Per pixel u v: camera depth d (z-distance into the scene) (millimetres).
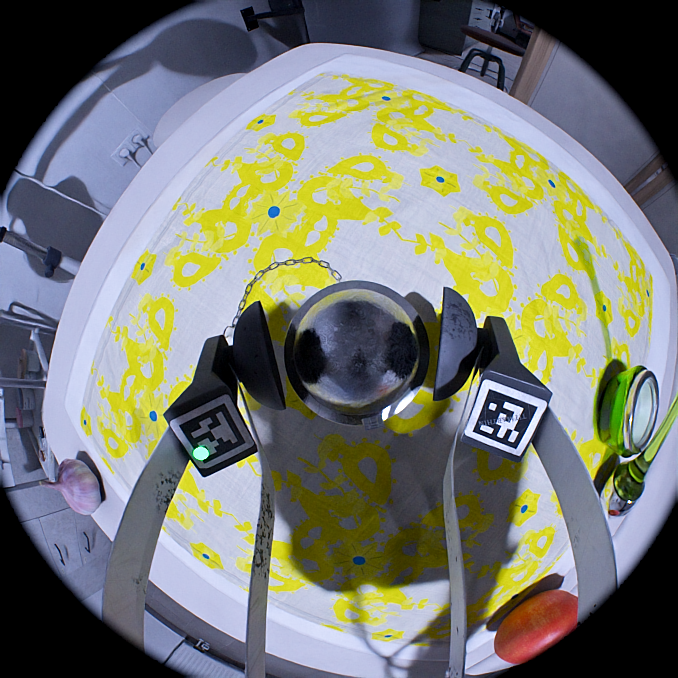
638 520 85
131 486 131
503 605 97
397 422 126
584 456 111
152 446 133
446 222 136
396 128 147
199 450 59
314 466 126
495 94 154
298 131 153
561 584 92
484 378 58
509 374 54
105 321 149
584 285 124
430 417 125
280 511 124
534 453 116
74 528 413
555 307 125
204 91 415
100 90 217
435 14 660
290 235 141
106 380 142
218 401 61
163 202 156
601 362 117
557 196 133
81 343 150
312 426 128
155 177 165
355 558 117
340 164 145
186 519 126
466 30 413
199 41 353
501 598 100
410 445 124
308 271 137
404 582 112
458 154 141
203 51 419
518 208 134
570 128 225
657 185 147
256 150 153
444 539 115
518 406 53
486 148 141
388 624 106
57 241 463
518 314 127
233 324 134
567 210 131
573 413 116
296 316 109
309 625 110
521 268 129
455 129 145
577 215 130
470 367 76
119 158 524
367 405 89
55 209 384
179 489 129
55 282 530
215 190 151
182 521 126
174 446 56
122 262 153
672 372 103
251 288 137
